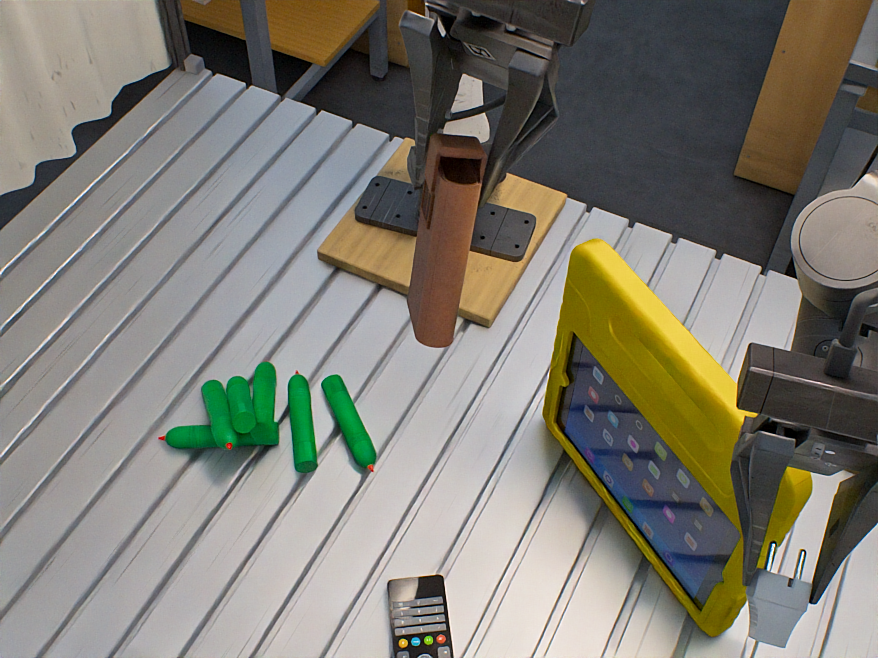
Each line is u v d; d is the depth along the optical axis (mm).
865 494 570
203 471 978
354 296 1119
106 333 1079
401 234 1156
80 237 1164
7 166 1179
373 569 923
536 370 1063
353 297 1118
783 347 1090
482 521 952
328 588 907
